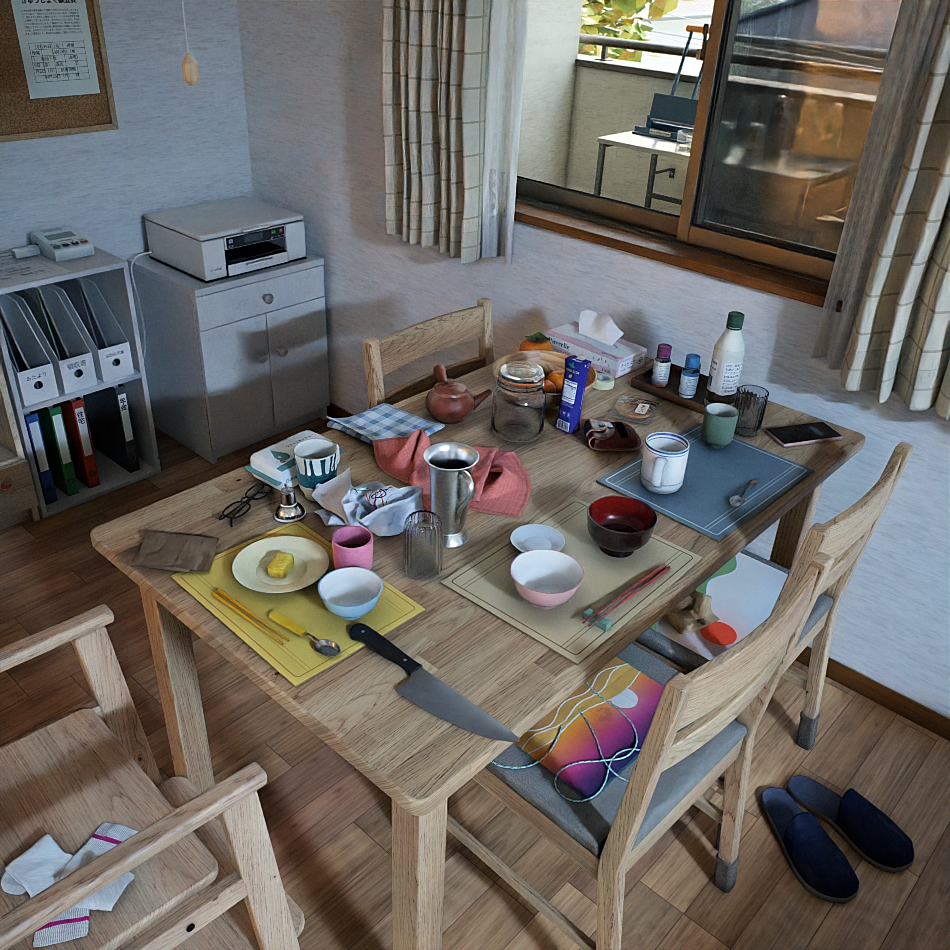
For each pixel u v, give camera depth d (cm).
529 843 190.5
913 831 197.4
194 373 302.9
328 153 298.5
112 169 292.7
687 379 207.7
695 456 187.6
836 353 197.3
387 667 130.5
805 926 177.0
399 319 304.4
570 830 142.7
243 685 226.2
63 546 272.6
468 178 242.7
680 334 231.7
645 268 231.6
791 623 135.8
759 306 214.1
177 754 182.8
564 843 146.3
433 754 117.1
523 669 131.4
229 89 312.4
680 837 193.4
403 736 119.5
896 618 219.2
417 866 127.6
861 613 225.2
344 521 160.4
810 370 211.2
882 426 204.3
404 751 117.3
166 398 323.9
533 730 158.4
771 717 224.8
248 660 130.5
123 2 275.7
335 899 177.6
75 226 290.8
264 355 309.6
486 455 181.0
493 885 181.7
